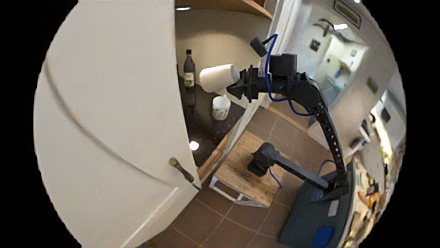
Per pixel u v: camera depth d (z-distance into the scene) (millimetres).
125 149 83
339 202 393
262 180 535
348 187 166
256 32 340
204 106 613
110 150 66
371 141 1180
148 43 56
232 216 947
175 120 137
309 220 566
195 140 482
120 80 53
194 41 517
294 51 1129
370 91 536
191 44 540
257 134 1657
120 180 94
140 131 93
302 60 3018
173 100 115
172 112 124
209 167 924
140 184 137
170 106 116
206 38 471
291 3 304
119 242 97
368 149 1235
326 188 269
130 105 71
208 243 714
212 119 564
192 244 682
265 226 864
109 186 77
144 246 483
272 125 1806
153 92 86
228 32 397
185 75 602
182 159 223
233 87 283
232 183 516
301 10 660
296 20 812
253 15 291
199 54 564
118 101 59
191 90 686
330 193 233
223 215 948
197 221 874
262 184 521
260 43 199
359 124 932
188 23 446
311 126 1747
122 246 105
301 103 224
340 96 1043
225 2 148
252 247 687
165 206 294
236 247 694
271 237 758
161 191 225
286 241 561
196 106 606
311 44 2405
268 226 861
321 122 222
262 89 286
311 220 543
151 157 127
